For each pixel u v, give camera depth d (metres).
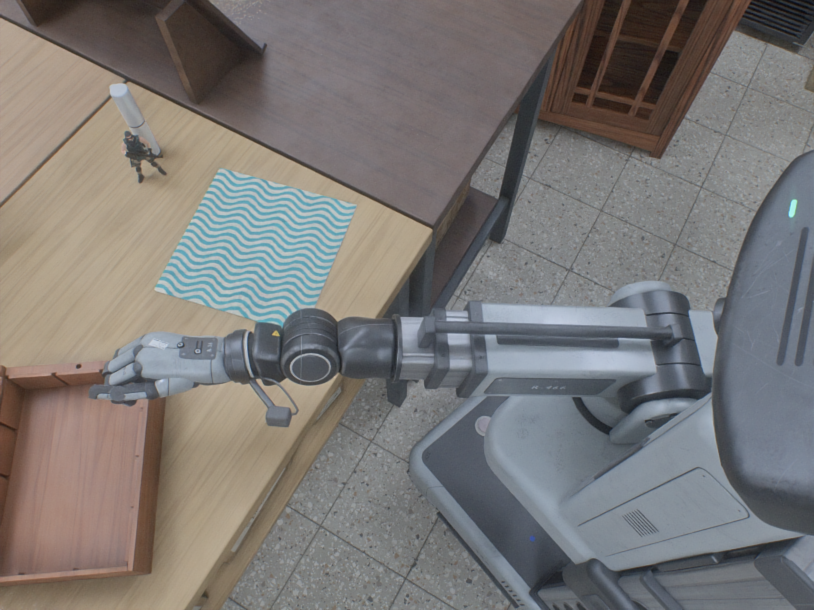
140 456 0.800
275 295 0.964
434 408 1.786
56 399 0.886
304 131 1.097
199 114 1.121
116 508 0.827
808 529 0.301
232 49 1.129
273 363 0.733
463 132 1.102
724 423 0.317
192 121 1.102
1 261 0.982
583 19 1.774
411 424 1.765
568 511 0.839
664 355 0.784
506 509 1.421
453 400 1.796
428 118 1.113
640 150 2.174
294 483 1.439
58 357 0.919
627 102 1.989
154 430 0.843
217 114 1.109
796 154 2.178
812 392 0.298
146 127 1.014
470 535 1.404
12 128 1.090
